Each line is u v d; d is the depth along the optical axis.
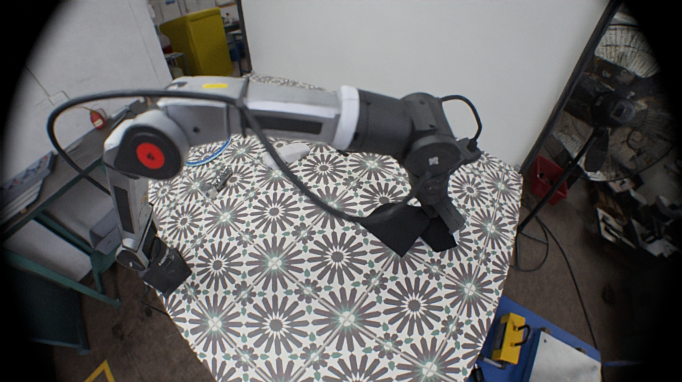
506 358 0.582
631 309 0.849
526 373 0.555
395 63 0.654
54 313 0.690
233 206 0.509
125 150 0.130
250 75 1.088
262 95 0.163
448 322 0.342
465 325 0.334
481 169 0.595
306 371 0.296
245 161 0.610
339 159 0.609
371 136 0.185
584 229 1.356
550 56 0.346
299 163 0.600
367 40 0.649
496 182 0.562
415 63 0.613
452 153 0.202
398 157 0.225
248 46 0.990
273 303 0.371
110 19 0.663
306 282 0.399
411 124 0.194
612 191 1.420
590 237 1.297
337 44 0.724
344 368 0.301
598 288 1.006
